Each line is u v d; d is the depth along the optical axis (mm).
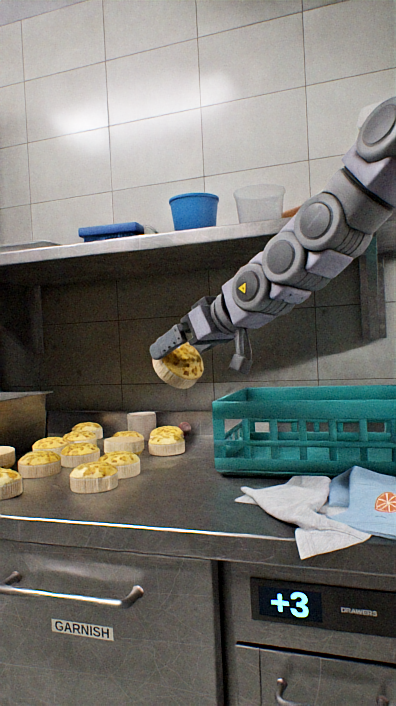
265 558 700
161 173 1549
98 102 1610
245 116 1461
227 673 782
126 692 789
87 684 811
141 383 1593
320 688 697
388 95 1338
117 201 1600
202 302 848
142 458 1227
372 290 1173
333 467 944
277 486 928
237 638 733
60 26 1645
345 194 642
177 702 763
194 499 882
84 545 792
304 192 1415
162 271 1491
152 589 769
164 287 1558
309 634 700
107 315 1624
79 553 808
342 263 706
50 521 811
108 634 795
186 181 1524
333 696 692
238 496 887
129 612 783
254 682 727
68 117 1646
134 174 1578
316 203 671
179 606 756
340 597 682
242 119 1464
